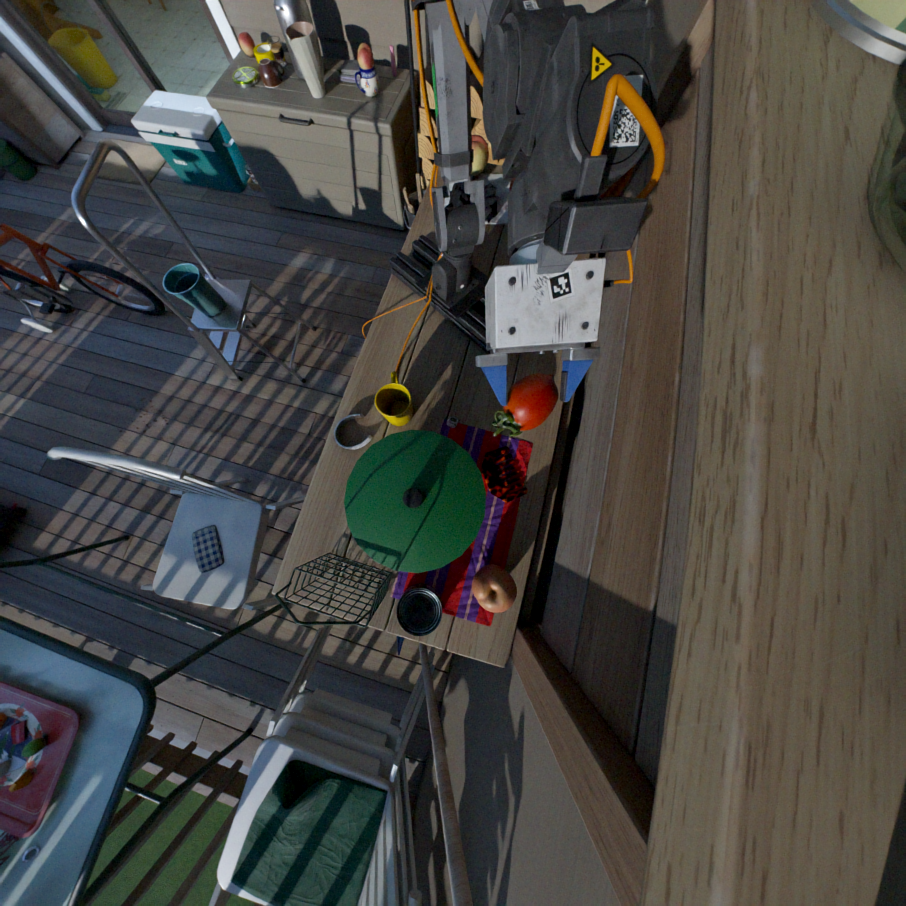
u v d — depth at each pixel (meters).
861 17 0.101
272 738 0.694
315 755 0.686
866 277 0.079
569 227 0.135
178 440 1.480
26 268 1.746
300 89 1.270
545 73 0.145
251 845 0.631
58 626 1.283
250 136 1.407
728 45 0.120
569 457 0.620
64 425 1.504
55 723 0.592
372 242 1.751
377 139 1.286
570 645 0.368
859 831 0.051
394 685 1.229
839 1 0.104
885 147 0.092
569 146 0.139
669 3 0.718
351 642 1.270
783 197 0.086
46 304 1.469
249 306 1.657
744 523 0.066
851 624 0.059
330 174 1.503
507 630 0.471
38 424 1.507
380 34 1.237
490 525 0.507
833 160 0.090
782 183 0.088
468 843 0.552
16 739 0.578
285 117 1.280
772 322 0.076
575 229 0.135
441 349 0.584
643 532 0.297
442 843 0.695
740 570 0.064
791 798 0.053
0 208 1.867
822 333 0.075
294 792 0.640
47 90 1.830
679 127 0.441
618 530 0.340
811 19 0.108
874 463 0.067
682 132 0.427
